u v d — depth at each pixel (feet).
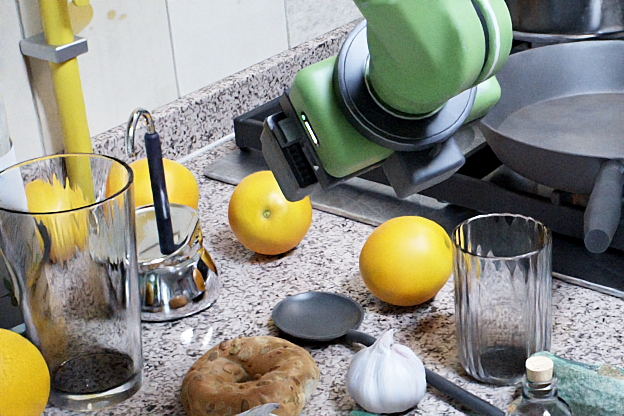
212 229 3.658
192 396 2.840
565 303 3.345
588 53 4.091
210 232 3.642
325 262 3.507
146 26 3.845
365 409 2.881
